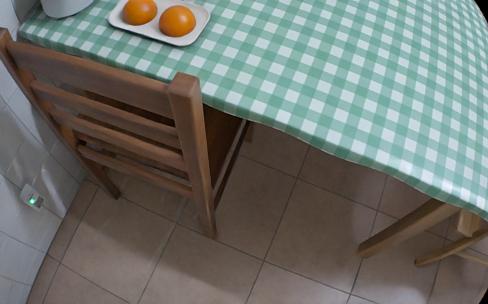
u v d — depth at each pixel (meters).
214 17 0.716
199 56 0.675
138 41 0.689
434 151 0.610
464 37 0.739
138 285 1.215
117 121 0.653
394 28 0.725
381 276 1.241
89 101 0.645
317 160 1.418
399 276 1.240
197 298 1.205
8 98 0.801
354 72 0.671
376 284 1.230
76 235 1.275
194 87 0.472
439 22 0.749
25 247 1.088
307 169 1.402
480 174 0.594
